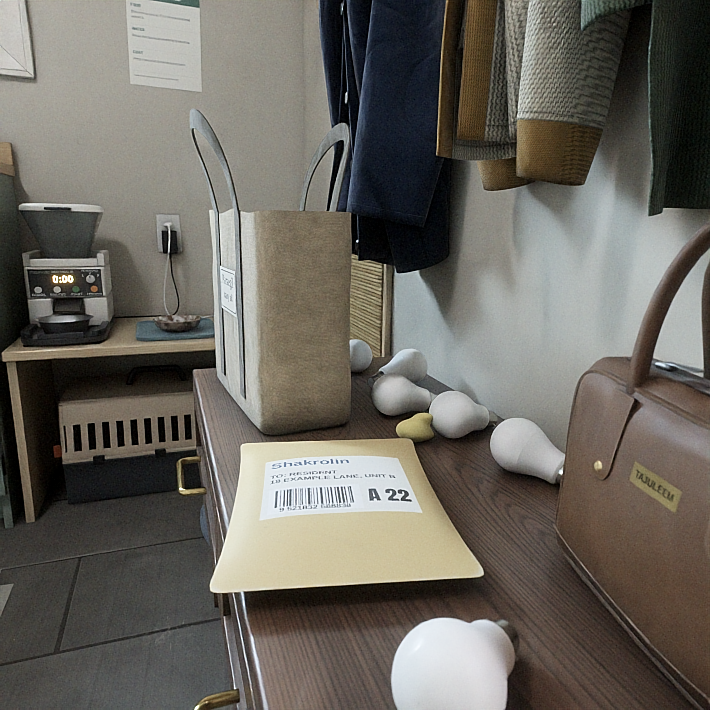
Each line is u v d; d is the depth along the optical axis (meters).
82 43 1.608
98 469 1.504
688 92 0.482
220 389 0.914
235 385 0.826
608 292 0.621
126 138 1.693
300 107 1.831
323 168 1.658
